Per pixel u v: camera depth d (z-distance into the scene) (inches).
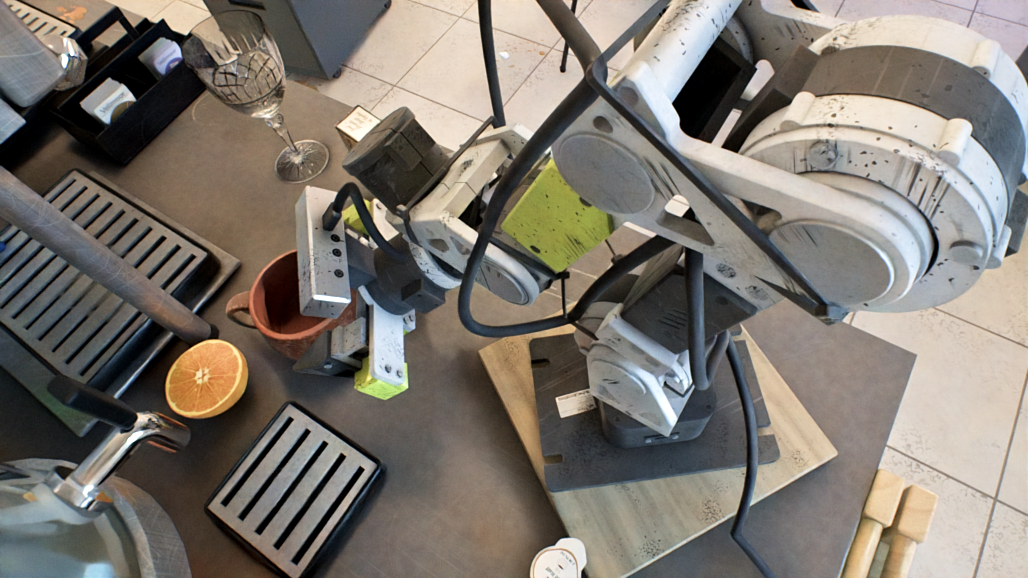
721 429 18.03
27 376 21.79
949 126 5.83
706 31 7.04
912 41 6.45
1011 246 6.65
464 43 83.26
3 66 12.58
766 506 17.79
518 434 18.94
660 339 11.90
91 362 21.68
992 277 58.76
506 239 12.41
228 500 19.01
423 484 19.09
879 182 6.15
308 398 20.90
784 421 18.30
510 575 17.55
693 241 8.09
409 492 19.00
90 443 20.84
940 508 49.18
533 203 10.25
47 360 21.01
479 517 18.43
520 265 12.69
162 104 27.73
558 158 8.32
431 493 18.92
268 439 19.54
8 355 22.32
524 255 12.15
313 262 14.73
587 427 18.45
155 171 27.06
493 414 20.00
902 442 52.03
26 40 12.75
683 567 17.21
